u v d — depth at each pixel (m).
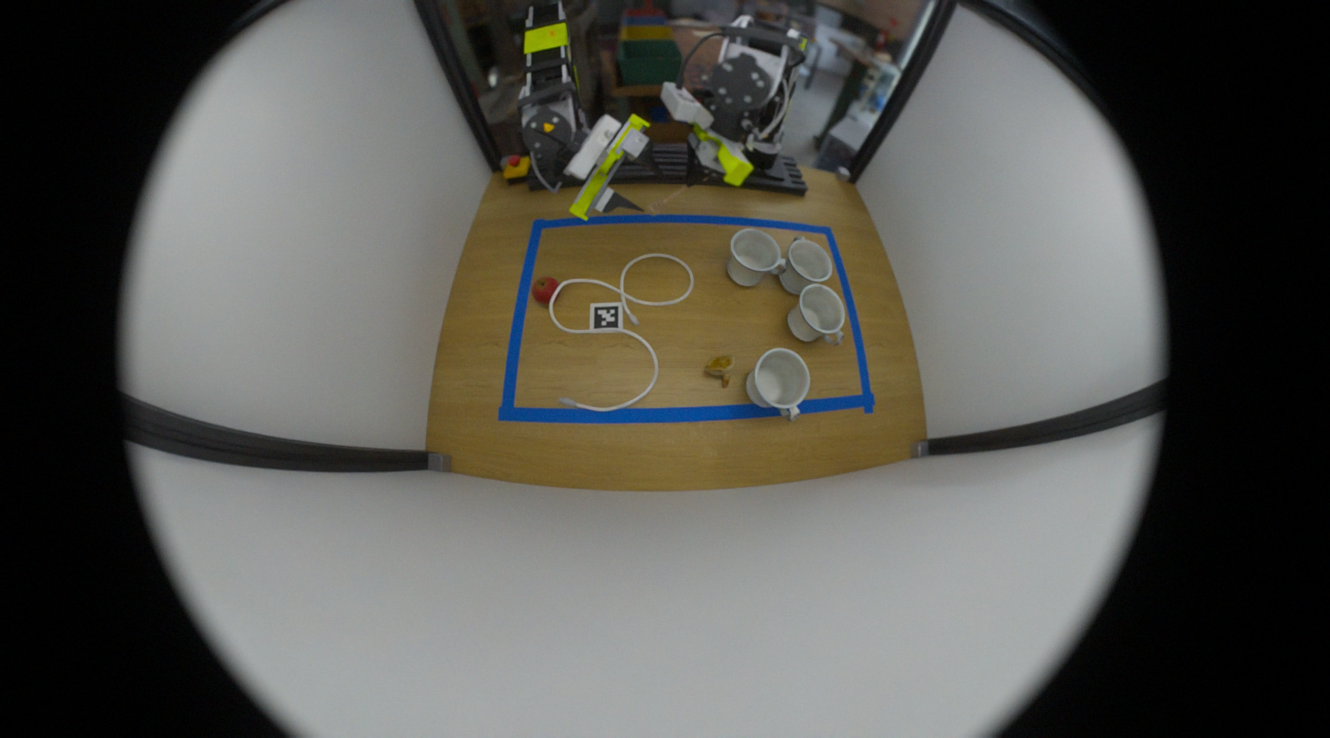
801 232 0.712
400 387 0.494
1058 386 0.164
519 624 0.100
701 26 1.330
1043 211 0.153
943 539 0.119
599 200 0.421
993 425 0.327
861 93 2.423
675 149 0.759
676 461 0.553
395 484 0.325
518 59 1.389
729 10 2.203
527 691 0.054
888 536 0.166
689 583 0.160
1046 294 0.190
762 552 0.201
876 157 0.638
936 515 0.166
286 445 0.191
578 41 0.746
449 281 0.668
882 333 0.623
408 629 0.066
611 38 3.081
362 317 0.388
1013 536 0.065
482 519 0.269
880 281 0.668
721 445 0.560
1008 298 0.292
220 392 0.101
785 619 0.101
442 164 0.552
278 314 0.206
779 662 0.069
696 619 0.114
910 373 0.589
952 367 0.469
